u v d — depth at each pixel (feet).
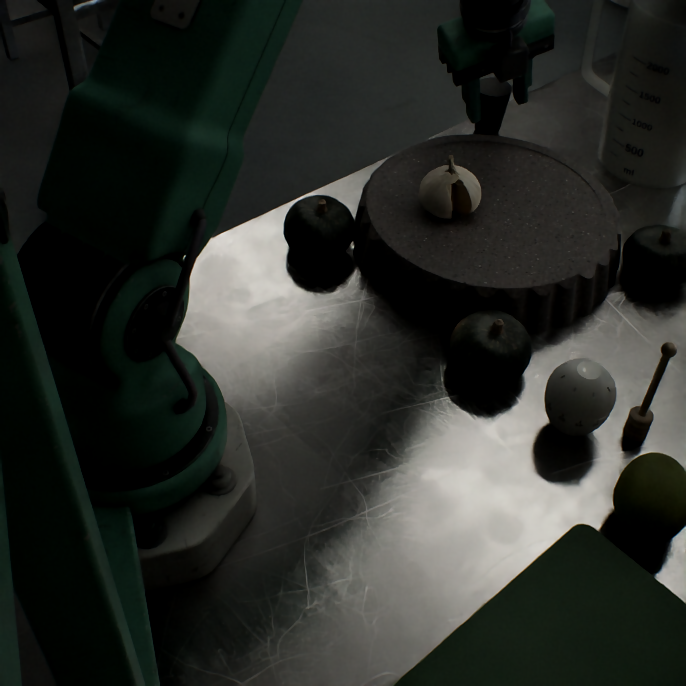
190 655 2.091
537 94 3.866
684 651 2.083
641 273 2.951
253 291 2.954
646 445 2.560
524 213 3.024
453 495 2.422
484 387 2.694
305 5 10.433
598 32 10.196
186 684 2.043
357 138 8.567
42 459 0.964
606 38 10.103
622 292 3.006
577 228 2.977
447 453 2.519
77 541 1.080
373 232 2.938
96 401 1.873
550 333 2.861
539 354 2.796
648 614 2.144
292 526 2.340
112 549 1.944
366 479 2.449
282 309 2.899
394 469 2.475
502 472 2.480
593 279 2.856
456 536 2.334
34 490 0.995
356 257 3.079
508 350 2.599
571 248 2.905
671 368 2.772
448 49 3.022
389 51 9.746
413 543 2.316
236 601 2.188
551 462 2.508
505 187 3.123
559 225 2.985
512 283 2.774
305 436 2.545
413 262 2.828
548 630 2.108
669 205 3.348
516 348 2.606
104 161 1.735
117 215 1.725
